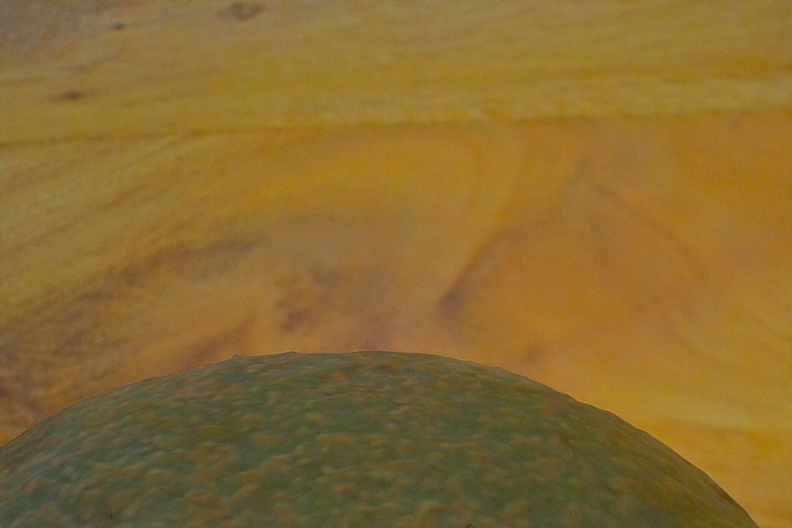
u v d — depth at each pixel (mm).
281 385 64
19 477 61
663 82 172
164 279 210
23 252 222
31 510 58
